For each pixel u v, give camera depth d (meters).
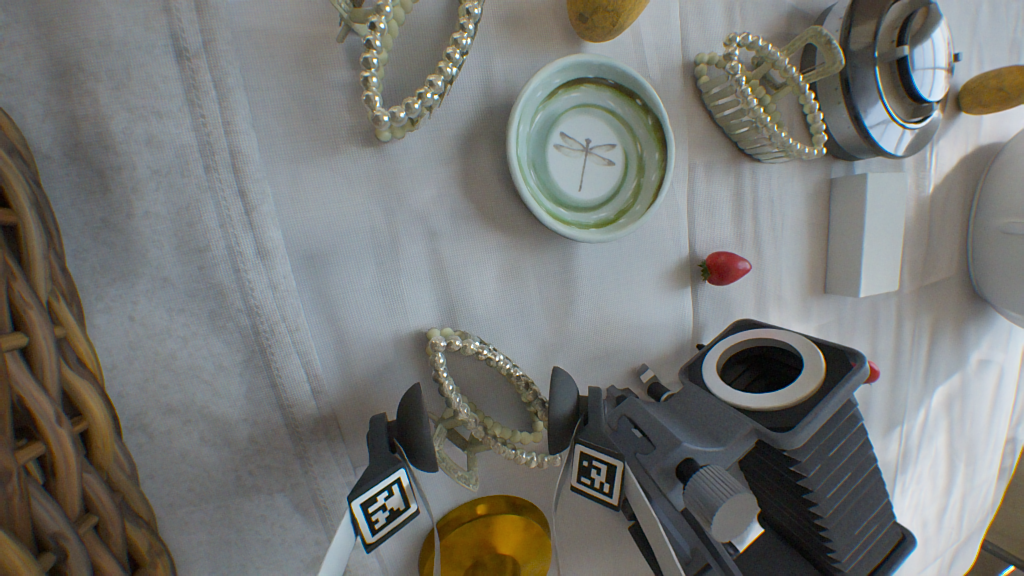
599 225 0.169
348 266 0.153
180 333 0.136
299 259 0.147
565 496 0.204
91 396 0.121
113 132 0.120
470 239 0.167
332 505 0.163
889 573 0.182
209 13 0.122
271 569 0.160
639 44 0.177
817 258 0.238
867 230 0.215
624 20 0.141
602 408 0.127
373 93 0.116
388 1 0.113
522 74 0.162
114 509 0.120
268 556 0.159
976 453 0.372
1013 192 0.250
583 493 0.112
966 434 0.355
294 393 0.151
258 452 0.151
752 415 0.150
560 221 0.161
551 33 0.163
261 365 0.146
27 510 0.092
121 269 0.127
